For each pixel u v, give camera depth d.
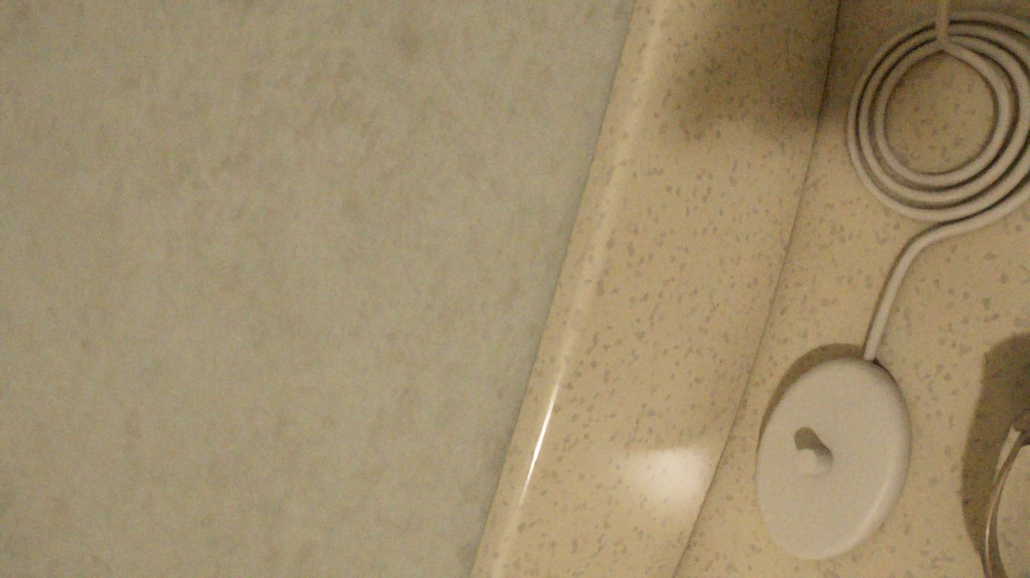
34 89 0.101
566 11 0.161
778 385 0.197
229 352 0.137
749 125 0.179
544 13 0.158
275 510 0.150
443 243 0.158
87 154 0.111
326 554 0.160
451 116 0.152
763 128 0.183
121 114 0.113
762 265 0.196
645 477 0.190
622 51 0.167
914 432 0.149
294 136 0.134
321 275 0.144
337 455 0.156
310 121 0.135
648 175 0.163
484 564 0.175
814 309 0.190
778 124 0.186
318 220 0.141
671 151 0.166
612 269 0.164
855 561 0.154
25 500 0.115
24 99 0.101
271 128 0.131
